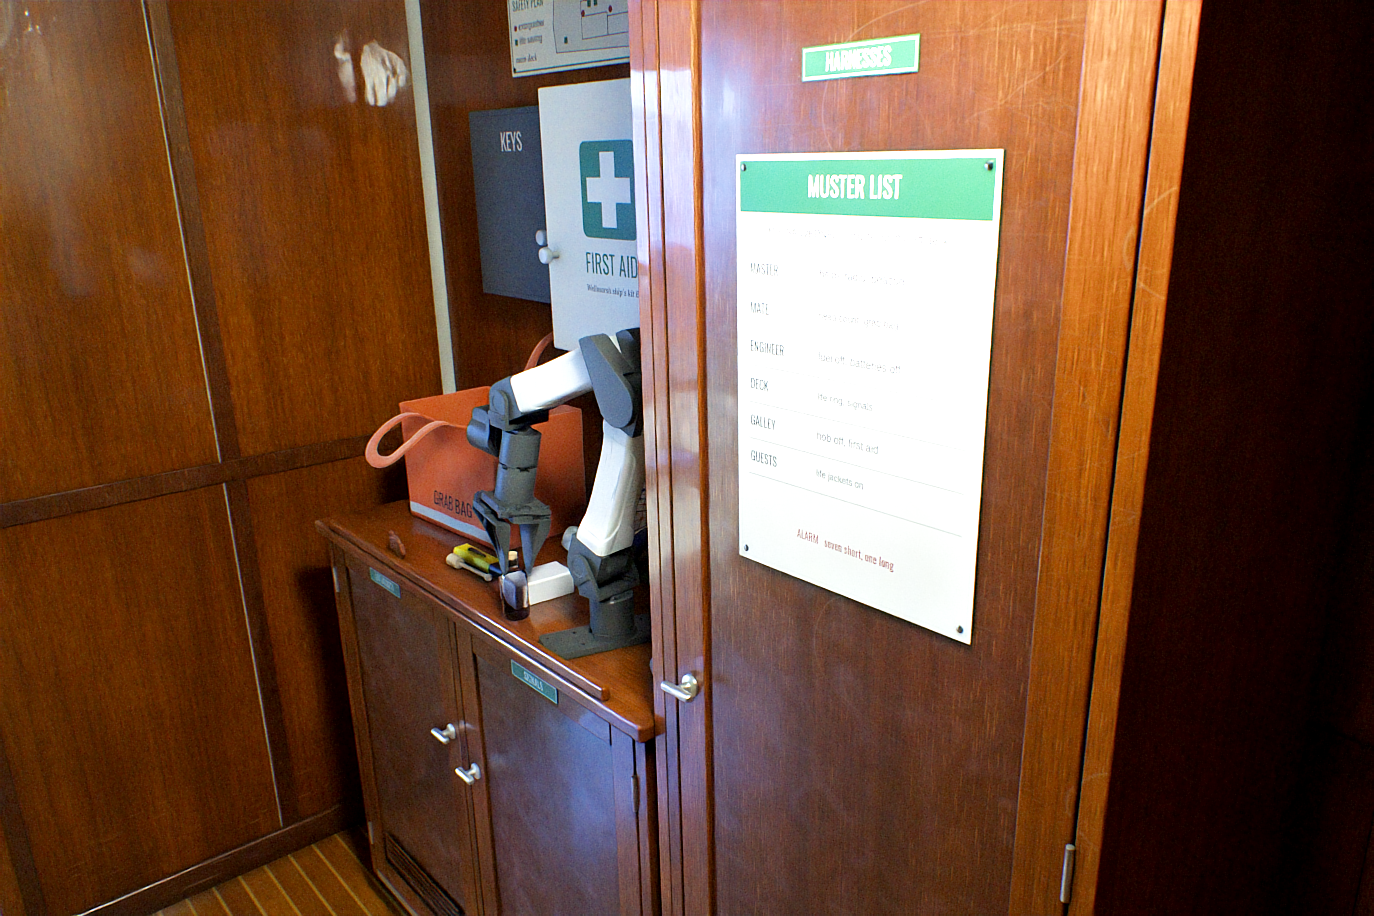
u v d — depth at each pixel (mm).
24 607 1936
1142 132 645
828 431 910
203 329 2035
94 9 1806
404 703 1862
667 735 1209
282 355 2152
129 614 2063
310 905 2232
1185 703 835
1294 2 686
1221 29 627
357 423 2294
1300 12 695
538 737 1481
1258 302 755
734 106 916
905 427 843
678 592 1130
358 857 2384
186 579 2122
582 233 1623
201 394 2063
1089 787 779
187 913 2214
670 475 1098
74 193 1846
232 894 2269
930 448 828
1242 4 638
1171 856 892
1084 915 808
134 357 1968
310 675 2350
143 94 1883
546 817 1518
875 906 1003
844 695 972
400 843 2047
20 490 1890
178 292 1994
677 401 1059
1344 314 885
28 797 2012
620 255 1561
